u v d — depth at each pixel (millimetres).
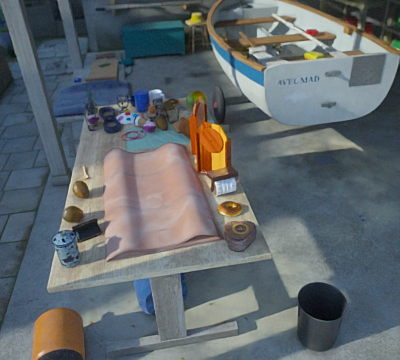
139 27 6352
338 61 2923
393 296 2261
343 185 3210
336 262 2500
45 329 1891
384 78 3064
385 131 3975
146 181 1957
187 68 5955
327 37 4153
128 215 1670
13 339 2124
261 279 2407
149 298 2105
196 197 1765
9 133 4291
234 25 4743
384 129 4013
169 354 2013
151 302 2132
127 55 6415
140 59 6454
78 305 2297
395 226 2765
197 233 1570
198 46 6985
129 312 2241
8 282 2470
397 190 3122
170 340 2013
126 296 2338
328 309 2074
